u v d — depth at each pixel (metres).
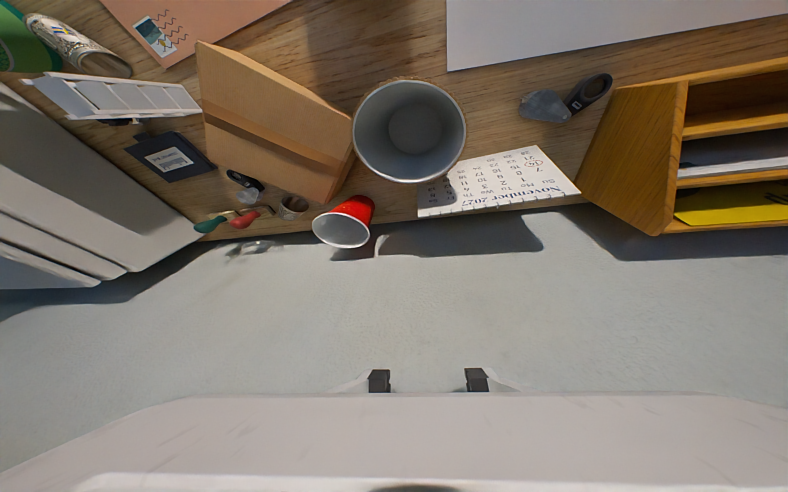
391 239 0.364
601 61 0.199
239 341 0.232
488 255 0.280
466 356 0.174
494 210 0.347
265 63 0.220
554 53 0.197
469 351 0.177
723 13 0.170
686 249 0.228
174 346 0.243
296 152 0.243
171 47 0.214
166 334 0.263
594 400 0.063
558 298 0.205
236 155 0.254
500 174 0.242
